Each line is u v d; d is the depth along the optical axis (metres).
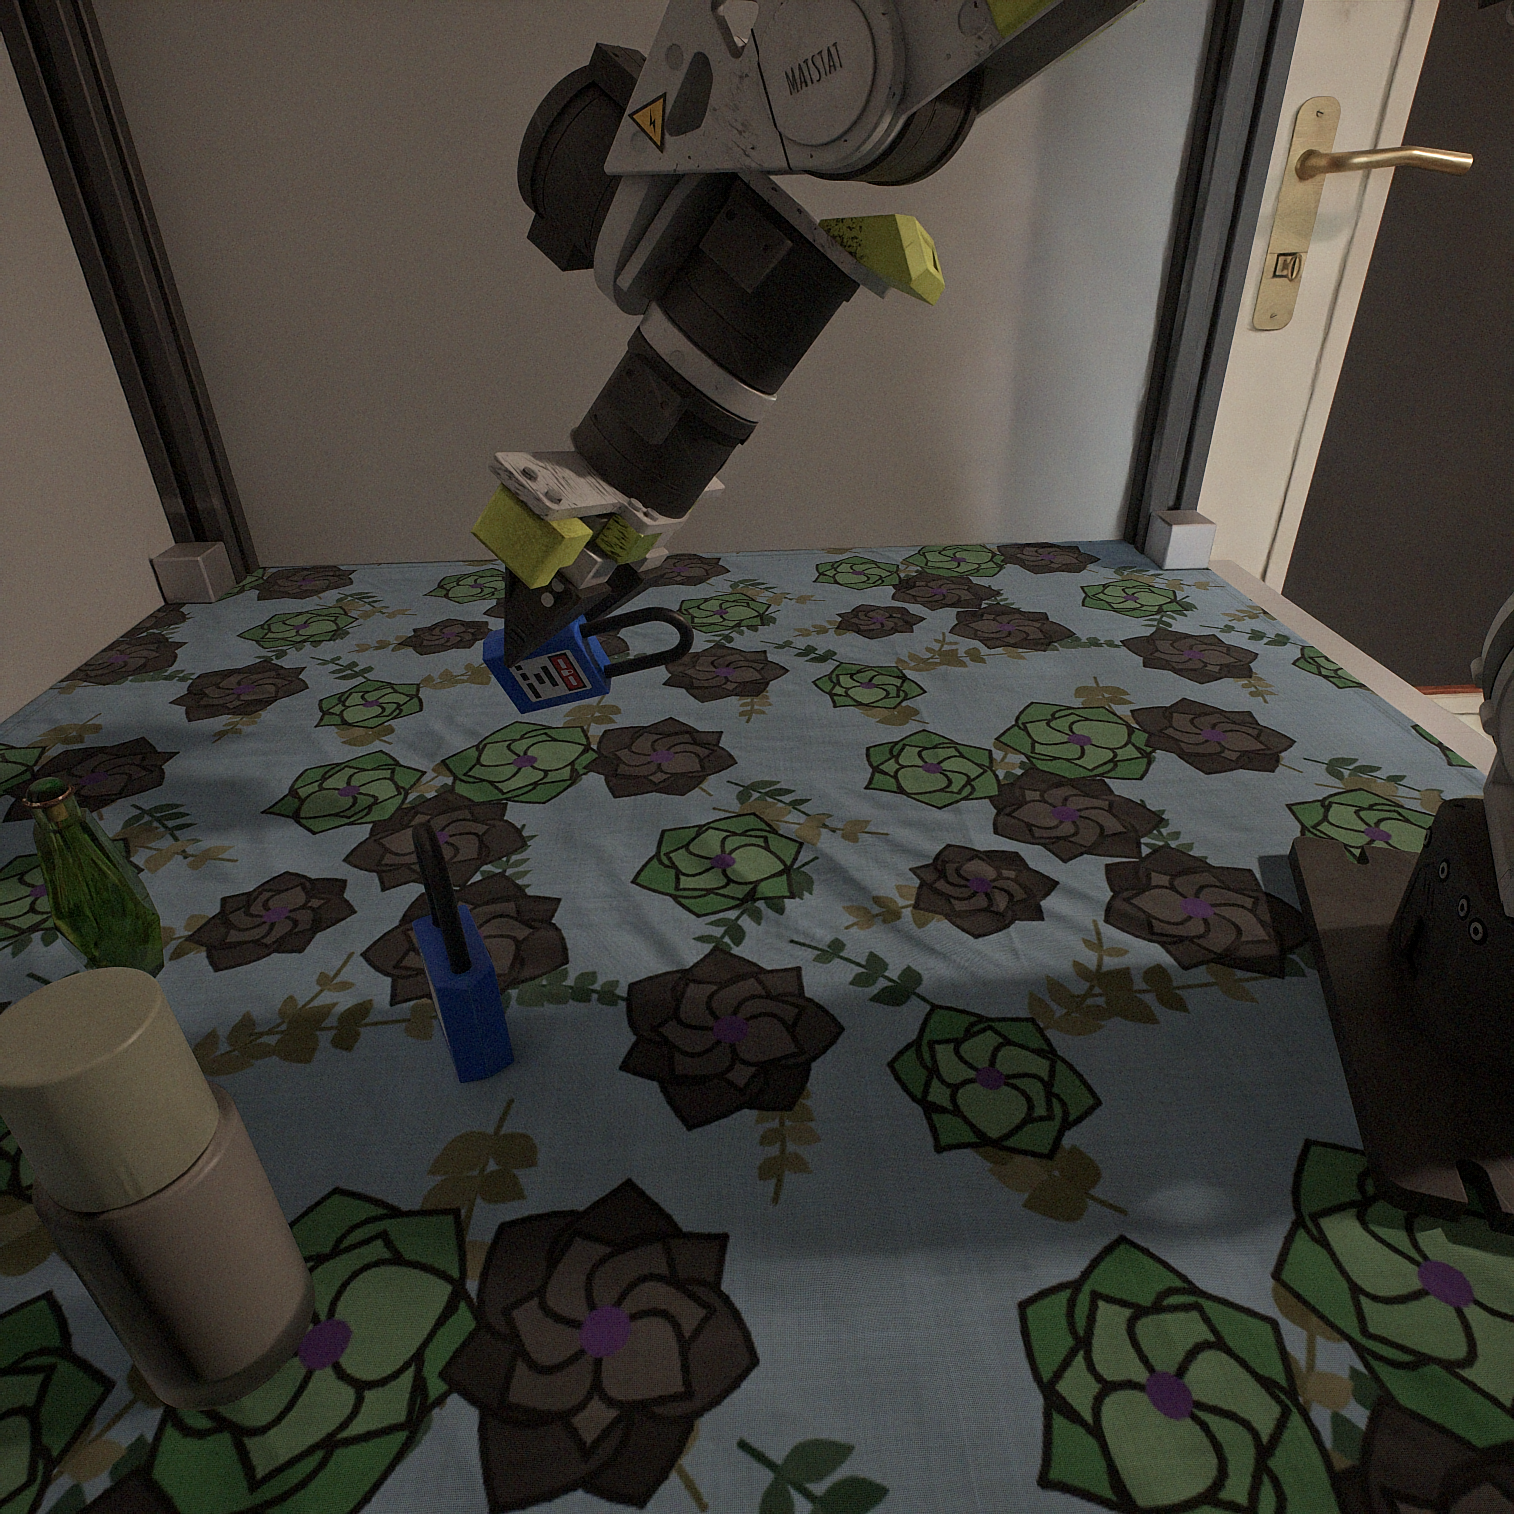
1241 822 0.443
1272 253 0.877
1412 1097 0.296
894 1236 0.270
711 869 0.420
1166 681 0.572
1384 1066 0.307
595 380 0.726
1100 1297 0.254
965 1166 0.289
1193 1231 0.270
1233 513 1.004
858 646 0.626
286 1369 0.242
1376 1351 0.241
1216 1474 0.218
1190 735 0.515
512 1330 0.250
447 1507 0.216
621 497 0.359
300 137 0.641
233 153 0.644
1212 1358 0.240
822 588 0.720
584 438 0.363
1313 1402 0.231
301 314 0.695
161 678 0.605
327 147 0.644
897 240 0.307
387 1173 0.291
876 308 0.709
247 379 0.715
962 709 0.546
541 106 0.328
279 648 0.642
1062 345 0.727
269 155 0.645
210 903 0.407
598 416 0.359
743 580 0.739
